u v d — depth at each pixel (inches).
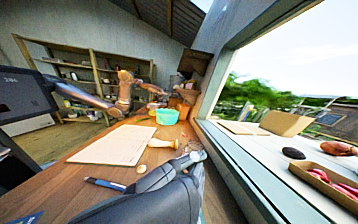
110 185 8.39
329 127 77.84
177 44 57.43
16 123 46.42
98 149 12.52
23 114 14.48
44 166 27.29
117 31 51.77
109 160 11.07
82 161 10.47
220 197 8.92
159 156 13.18
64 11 46.13
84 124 69.61
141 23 50.99
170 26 45.66
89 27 49.91
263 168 9.65
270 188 7.50
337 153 13.80
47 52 52.40
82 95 20.66
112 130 18.46
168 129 22.41
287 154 12.30
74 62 57.32
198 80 28.23
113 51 56.28
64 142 48.24
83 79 62.69
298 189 7.71
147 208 2.71
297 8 8.19
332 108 78.34
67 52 54.50
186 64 27.53
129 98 21.18
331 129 76.77
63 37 51.00
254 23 10.40
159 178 3.65
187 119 32.56
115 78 64.21
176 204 3.08
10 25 46.88
